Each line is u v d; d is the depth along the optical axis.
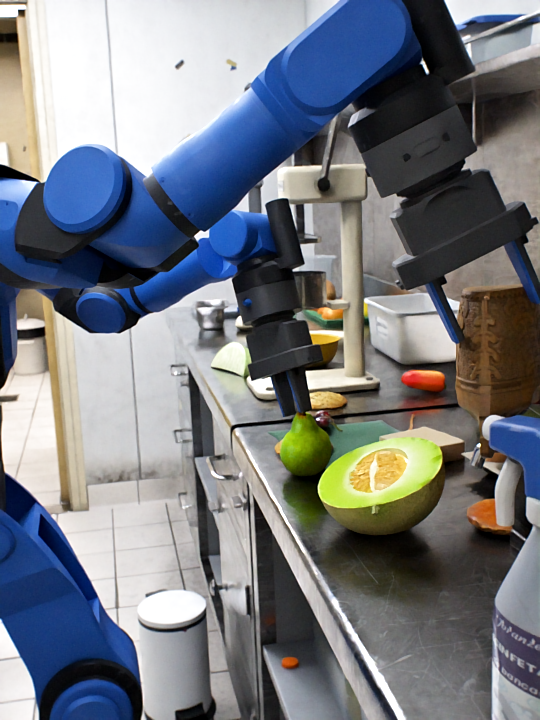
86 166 0.721
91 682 1.170
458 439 1.285
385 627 0.815
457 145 0.695
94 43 3.259
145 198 0.721
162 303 1.317
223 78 3.367
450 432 1.413
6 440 4.619
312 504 1.129
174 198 0.720
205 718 2.141
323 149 3.266
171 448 3.593
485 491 1.148
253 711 1.687
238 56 3.362
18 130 6.166
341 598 0.875
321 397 1.609
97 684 1.170
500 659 0.605
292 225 1.204
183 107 3.359
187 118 3.369
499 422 0.599
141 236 0.731
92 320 1.323
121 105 3.316
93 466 3.547
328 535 1.029
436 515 1.075
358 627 0.817
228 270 1.291
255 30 3.356
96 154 0.720
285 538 1.073
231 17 3.332
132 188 0.725
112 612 2.705
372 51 0.665
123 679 1.200
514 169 1.789
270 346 1.208
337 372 1.807
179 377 2.882
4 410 5.250
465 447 1.333
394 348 1.941
